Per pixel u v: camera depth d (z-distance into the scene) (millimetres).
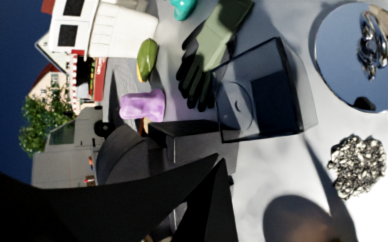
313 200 151
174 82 355
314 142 154
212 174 55
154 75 444
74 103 6650
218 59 242
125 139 131
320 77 146
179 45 339
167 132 158
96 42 331
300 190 164
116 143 131
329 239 128
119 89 3533
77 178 2358
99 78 7752
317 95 150
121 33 375
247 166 220
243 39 214
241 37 216
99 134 3806
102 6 278
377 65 74
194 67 280
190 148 161
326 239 131
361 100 104
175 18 340
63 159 2403
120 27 361
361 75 102
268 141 196
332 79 123
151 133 188
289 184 175
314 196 151
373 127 107
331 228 130
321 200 144
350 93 112
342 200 126
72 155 2659
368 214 100
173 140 147
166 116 388
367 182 106
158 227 168
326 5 126
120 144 125
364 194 108
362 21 73
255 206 210
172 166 165
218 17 234
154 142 166
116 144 129
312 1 136
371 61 85
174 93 355
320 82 147
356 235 104
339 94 119
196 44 276
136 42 430
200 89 287
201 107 278
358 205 111
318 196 147
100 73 7616
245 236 223
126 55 435
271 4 176
